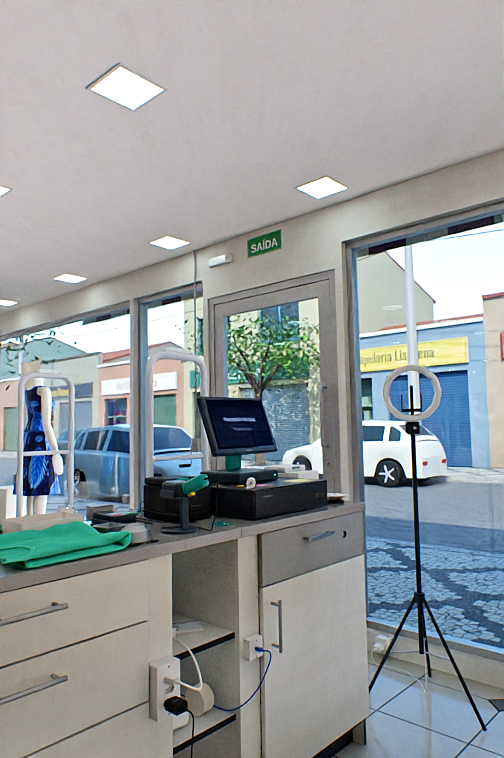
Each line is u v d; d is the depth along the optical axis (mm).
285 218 3603
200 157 2769
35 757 1227
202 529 1706
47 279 4958
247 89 2218
